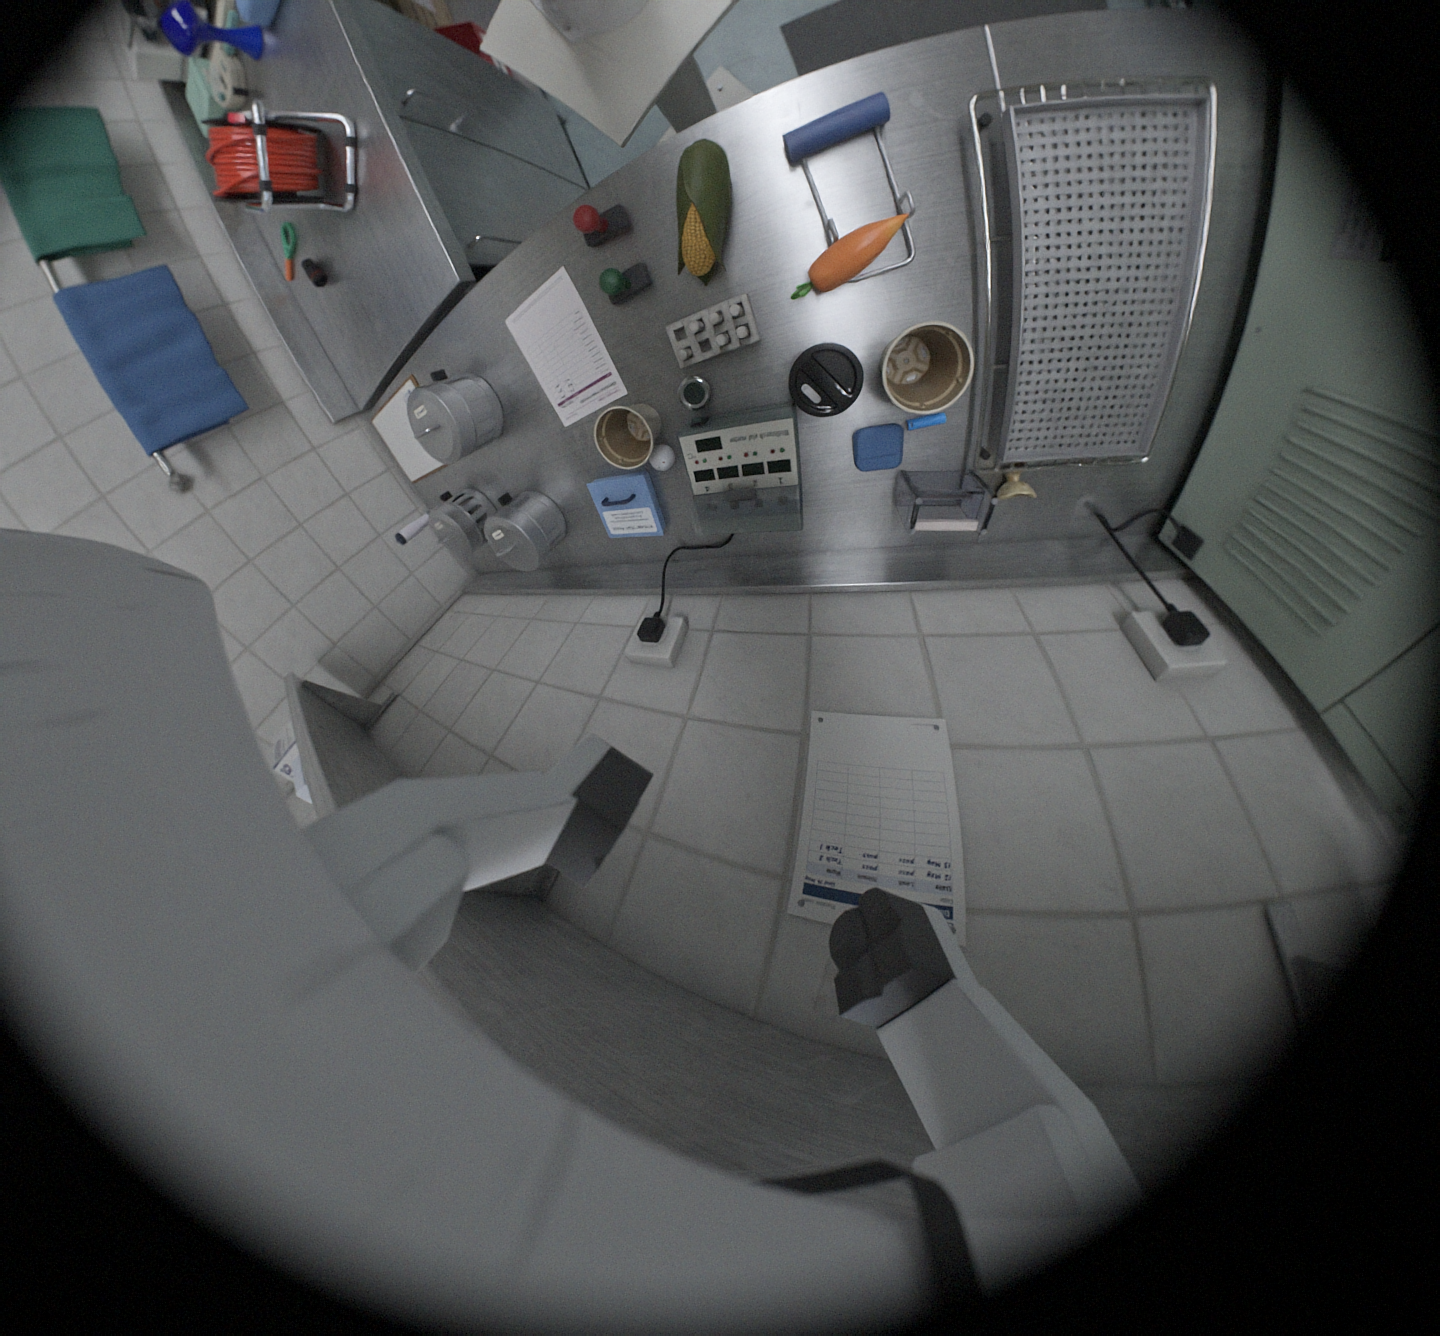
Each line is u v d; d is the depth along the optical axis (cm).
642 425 48.2
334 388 63.4
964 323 24.1
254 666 49.2
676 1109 5.3
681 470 51.8
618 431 47.6
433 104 28.1
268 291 43.6
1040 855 14.1
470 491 74.0
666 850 27.8
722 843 26.7
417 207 31.9
